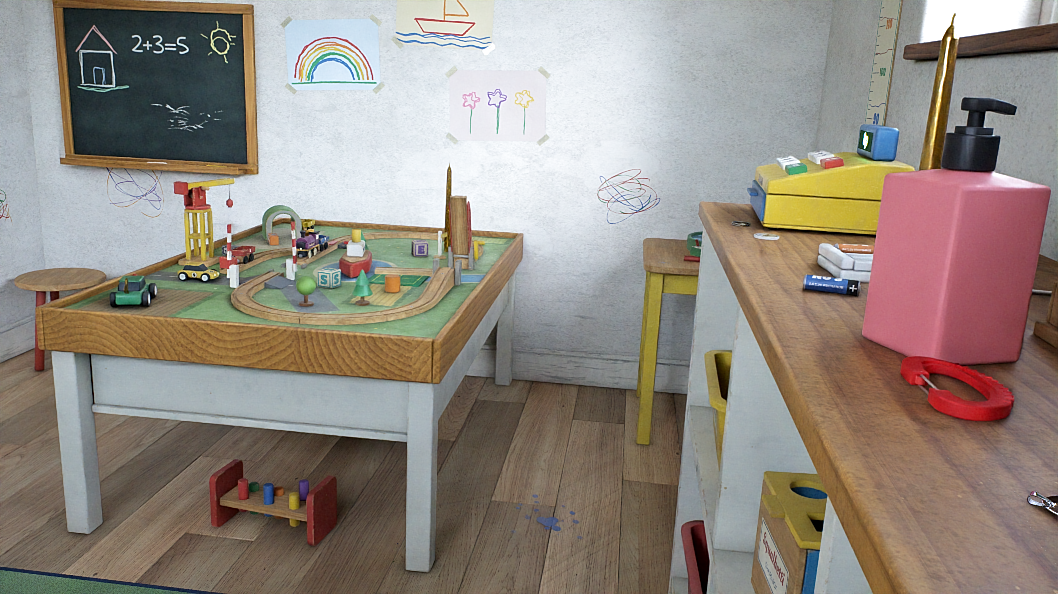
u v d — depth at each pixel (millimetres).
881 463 442
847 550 498
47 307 1680
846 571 501
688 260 2316
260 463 2161
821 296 799
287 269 2041
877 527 377
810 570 796
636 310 2750
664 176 2641
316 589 1647
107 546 1762
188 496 1982
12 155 2793
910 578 338
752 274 881
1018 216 587
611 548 1838
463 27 2615
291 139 2769
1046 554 360
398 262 2295
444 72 2656
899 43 1801
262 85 2741
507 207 2728
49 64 2818
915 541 366
